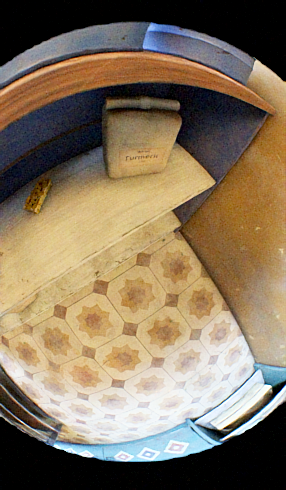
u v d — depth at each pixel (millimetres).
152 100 201
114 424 406
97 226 323
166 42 51
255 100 84
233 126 241
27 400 353
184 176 385
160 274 694
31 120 199
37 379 464
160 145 277
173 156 403
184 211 603
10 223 304
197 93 243
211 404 475
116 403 479
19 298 262
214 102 230
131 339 602
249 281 481
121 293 656
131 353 582
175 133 252
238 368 565
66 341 566
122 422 420
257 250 398
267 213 312
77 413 414
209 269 690
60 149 591
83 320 605
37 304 510
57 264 294
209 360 586
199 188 379
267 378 405
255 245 398
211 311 664
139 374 550
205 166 397
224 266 585
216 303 677
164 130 240
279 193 250
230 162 317
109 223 328
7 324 458
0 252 283
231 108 207
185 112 321
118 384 523
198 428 273
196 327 637
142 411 466
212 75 51
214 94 210
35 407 342
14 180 546
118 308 636
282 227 281
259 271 418
